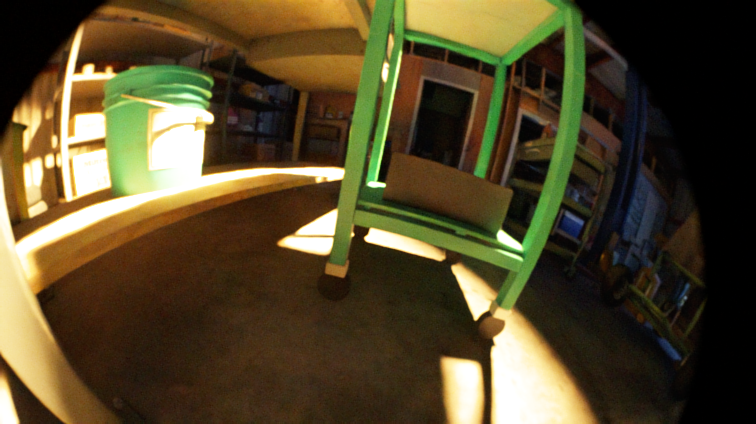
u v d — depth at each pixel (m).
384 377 0.338
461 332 0.462
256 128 2.258
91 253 0.136
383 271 0.651
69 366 0.092
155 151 0.267
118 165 0.244
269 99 2.677
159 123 0.243
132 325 0.313
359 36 0.490
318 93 3.220
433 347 0.411
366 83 0.265
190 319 0.366
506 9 0.160
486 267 0.864
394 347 0.399
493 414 0.283
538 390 0.323
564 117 0.197
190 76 0.233
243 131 1.952
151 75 0.179
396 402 0.300
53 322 0.231
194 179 0.380
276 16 0.400
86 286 0.350
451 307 0.544
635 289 0.547
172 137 0.278
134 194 0.285
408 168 0.381
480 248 0.358
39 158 0.490
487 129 0.544
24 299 0.052
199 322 0.365
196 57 1.396
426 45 3.295
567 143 0.212
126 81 0.160
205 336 0.342
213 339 0.341
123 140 0.222
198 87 0.260
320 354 0.361
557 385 0.331
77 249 0.119
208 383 0.272
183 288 0.435
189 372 0.277
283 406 0.271
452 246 0.370
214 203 0.298
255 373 0.306
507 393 0.320
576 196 2.301
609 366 0.378
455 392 0.322
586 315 0.671
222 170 0.610
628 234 2.101
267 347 0.353
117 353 0.255
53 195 0.749
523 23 0.175
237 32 0.477
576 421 0.243
